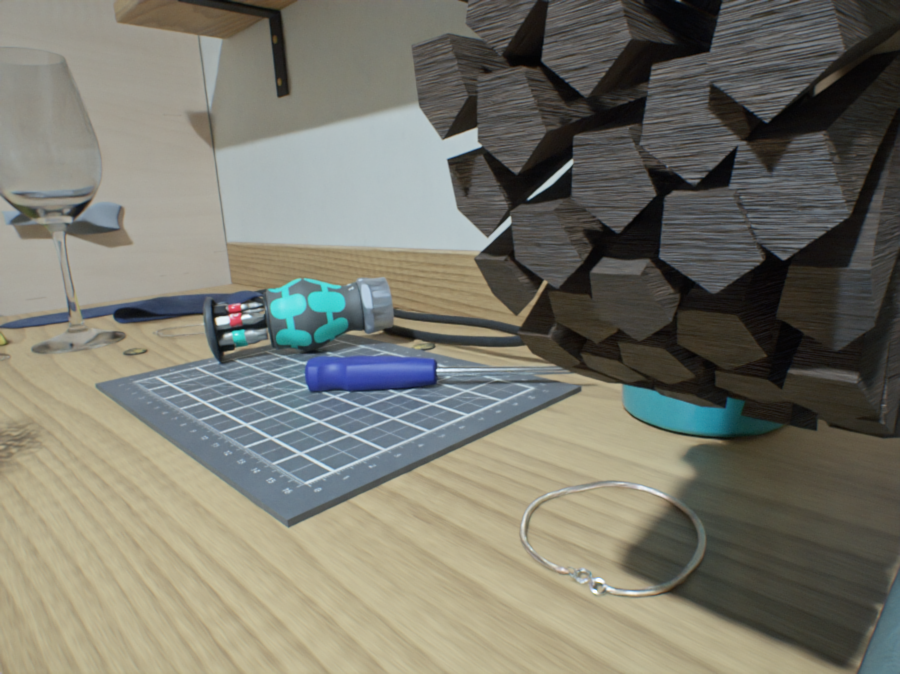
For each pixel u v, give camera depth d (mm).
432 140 519
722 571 161
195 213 824
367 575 167
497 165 81
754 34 51
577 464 229
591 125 81
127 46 739
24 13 663
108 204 742
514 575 164
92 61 715
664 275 74
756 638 137
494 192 82
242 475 227
